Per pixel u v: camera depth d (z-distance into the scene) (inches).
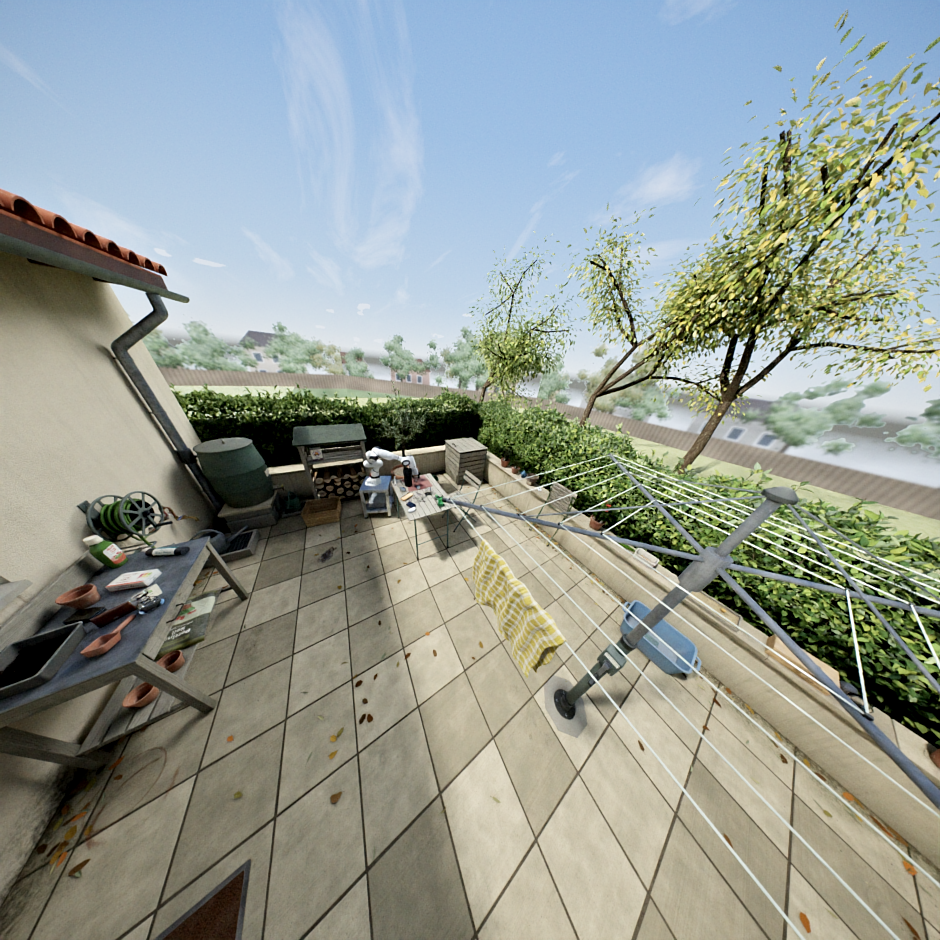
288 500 123.85
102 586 51.22
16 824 38.38
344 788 48.12
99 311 71.66
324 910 37.57
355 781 49.04
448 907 38.73
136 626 45.11
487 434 193.46
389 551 106.28
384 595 86.98
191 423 106.40
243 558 95.24
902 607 26.69
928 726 54.94
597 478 112.45
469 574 99.33
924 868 46.50
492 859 42.83
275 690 60.45
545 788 50.70
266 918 36.63
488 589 29.01
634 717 62.80
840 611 60.46
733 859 45.31
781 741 61.43
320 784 48.26
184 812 43.98
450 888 40.13
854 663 58.54
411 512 92.61
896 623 54.02
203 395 108.62
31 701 35.31
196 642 60.85
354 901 38.40
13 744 37.09
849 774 54.17
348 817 45.21
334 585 88.58
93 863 39.02
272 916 36.80
